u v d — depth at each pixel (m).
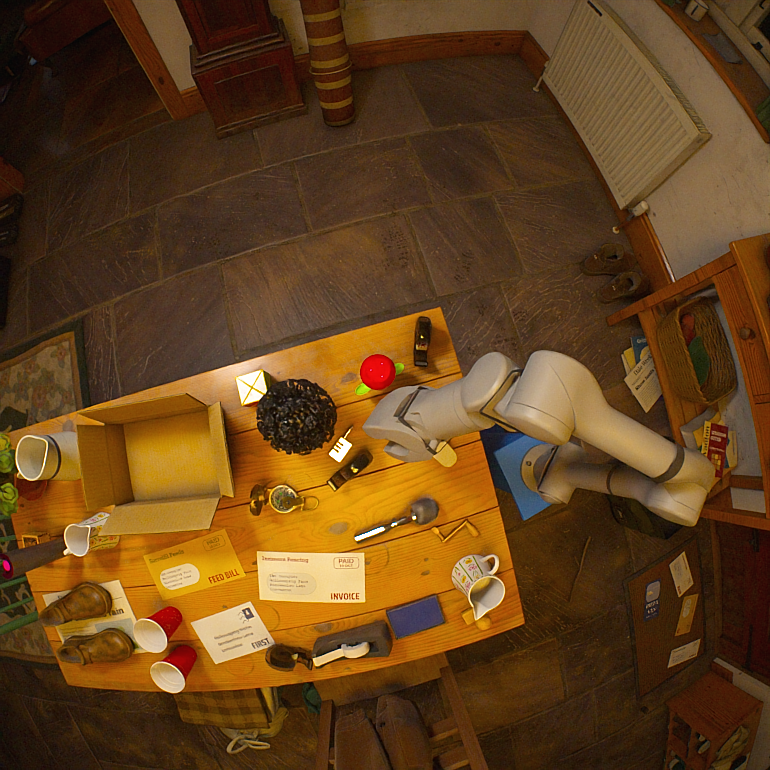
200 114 1.830
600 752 1.175
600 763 1.156
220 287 1.645
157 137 1.816
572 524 1.424
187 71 1.553
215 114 1.625
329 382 0.803
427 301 1.606
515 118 1.762
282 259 1.656
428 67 1.839
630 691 1.241
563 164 1.709
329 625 0.716
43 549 0.627
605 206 1.662
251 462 0.780
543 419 0.306
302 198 1.708
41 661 1.337
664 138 1.088
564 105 1.586
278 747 1.277
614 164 1.433
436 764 0.586
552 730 1.236
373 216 1.678
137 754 1.251
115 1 1.023
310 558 0.742
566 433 0.307
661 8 0.842
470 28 1.659
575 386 0.307
